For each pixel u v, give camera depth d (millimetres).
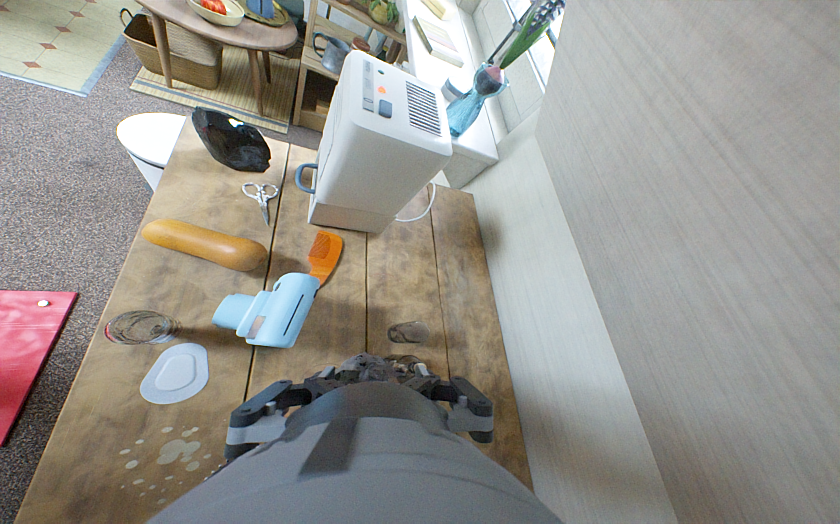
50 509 231
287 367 357
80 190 958
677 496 298
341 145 280
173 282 335
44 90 1028
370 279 469
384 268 492
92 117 1068
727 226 185
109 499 248
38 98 1009
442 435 64
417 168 320
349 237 483
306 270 422
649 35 222
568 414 429
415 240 556
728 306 195
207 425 298
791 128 141
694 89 191
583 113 351
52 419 731
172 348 310
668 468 306
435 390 195
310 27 1180
